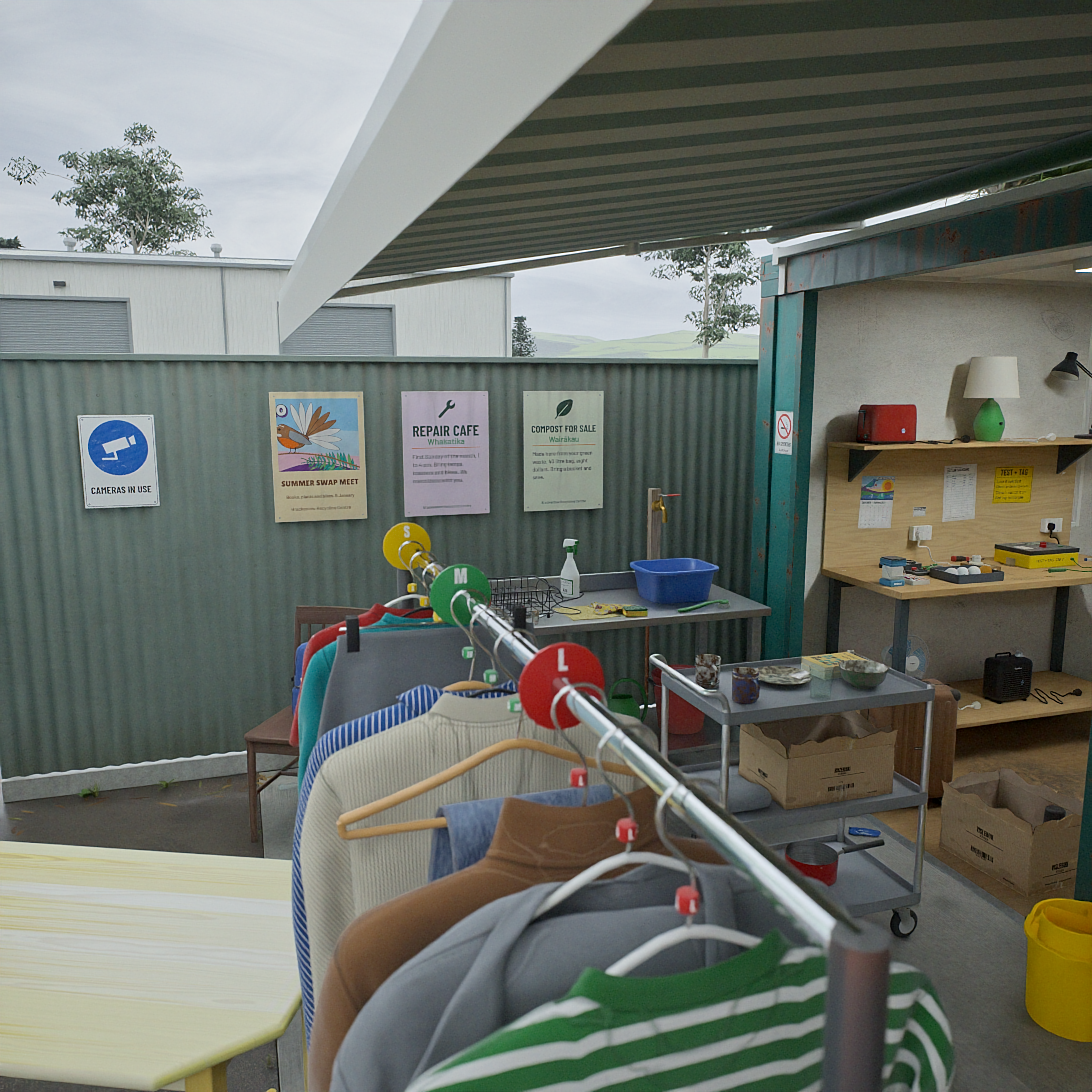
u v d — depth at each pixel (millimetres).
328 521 4454
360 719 1293
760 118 1798
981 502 5076
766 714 2816
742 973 702
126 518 4193
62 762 4259
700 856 948
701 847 952
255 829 3828
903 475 4892
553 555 4845
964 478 5014
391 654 1513
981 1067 2562
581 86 1362
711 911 806
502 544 4739
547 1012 658
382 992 743
